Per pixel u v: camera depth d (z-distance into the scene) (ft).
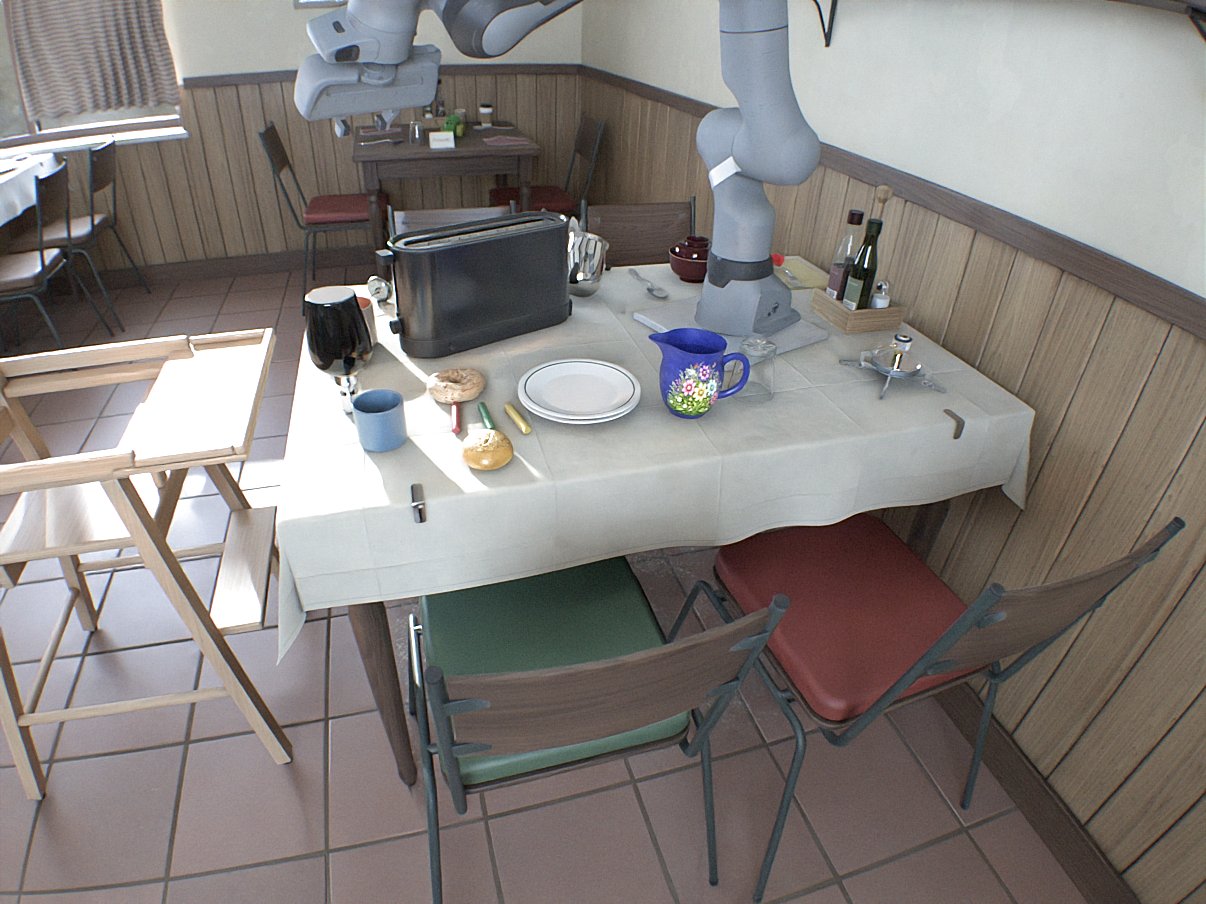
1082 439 3.578
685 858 3.980
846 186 5.282
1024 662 3.334
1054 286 3.618
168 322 10.142
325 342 3.077
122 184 10.430
